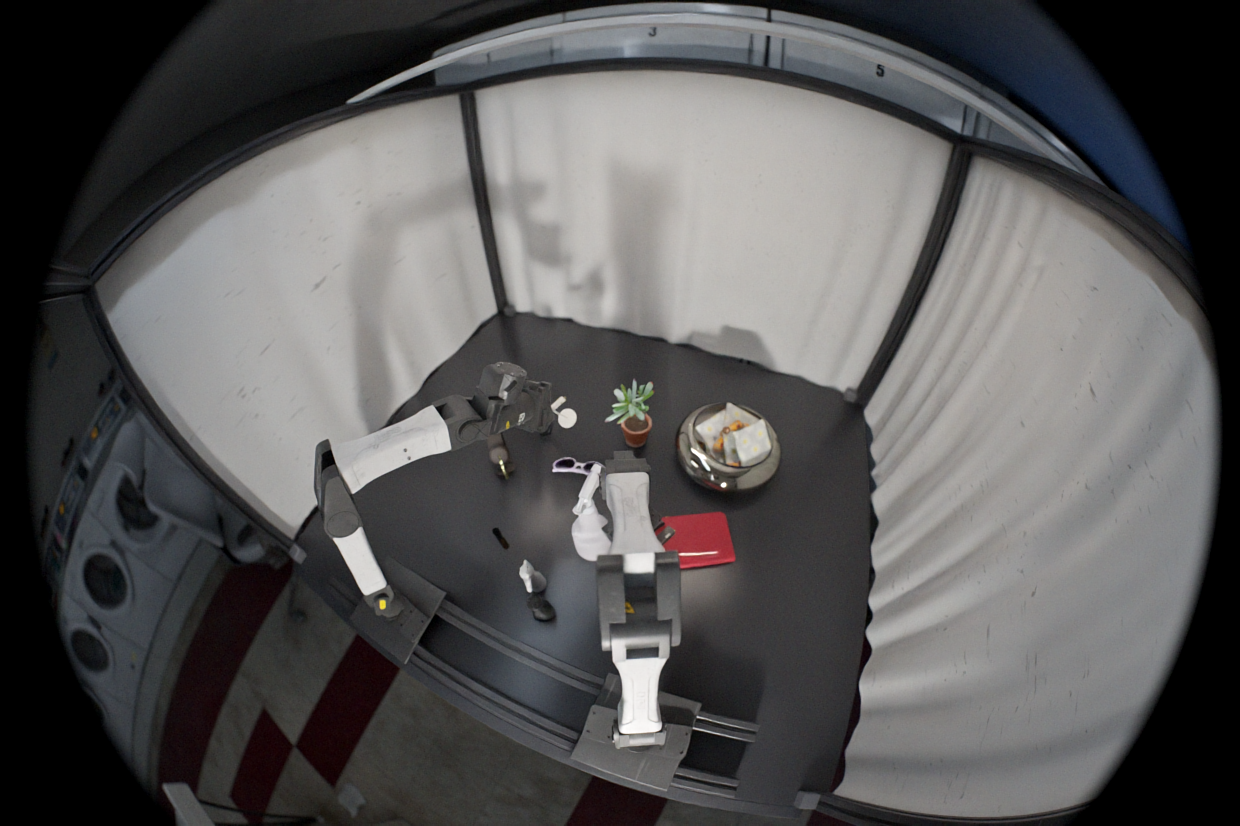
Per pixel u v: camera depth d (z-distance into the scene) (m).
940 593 0.476
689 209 0.990
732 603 0.764
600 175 0.996
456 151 0.971
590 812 0.877
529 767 0.993
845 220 0.820
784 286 1.058
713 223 1.004
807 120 0.662
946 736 0.279
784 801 0.449
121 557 0.524
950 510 0.547
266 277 0.566
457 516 0.904
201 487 0.871
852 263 0.900
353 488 0.441
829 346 1.126
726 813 0.851
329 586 0.702
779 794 0.463
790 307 1.092
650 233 1.100
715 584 0.796
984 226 0.482
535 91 0.820
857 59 0.529
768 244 0.985
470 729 1.073
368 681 1.134
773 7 0.932
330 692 1.054
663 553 0.391
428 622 0.672
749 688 0.634
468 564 0.819
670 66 0.636
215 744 0.551
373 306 0.926
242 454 0.616
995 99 0.342
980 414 0.513
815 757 0.508
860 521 0.884
